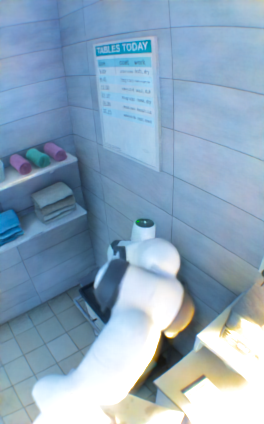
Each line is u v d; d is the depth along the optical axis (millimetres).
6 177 1373
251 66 592
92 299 1197
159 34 786
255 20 498
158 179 1170
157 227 1333
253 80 611
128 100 1081
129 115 1122
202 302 1261
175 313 494
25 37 1184
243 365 704
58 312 2105
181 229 1179
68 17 1156
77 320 2034
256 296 720
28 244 1852
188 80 799
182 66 788
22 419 1297
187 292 533
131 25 862
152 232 931
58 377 492
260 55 550
